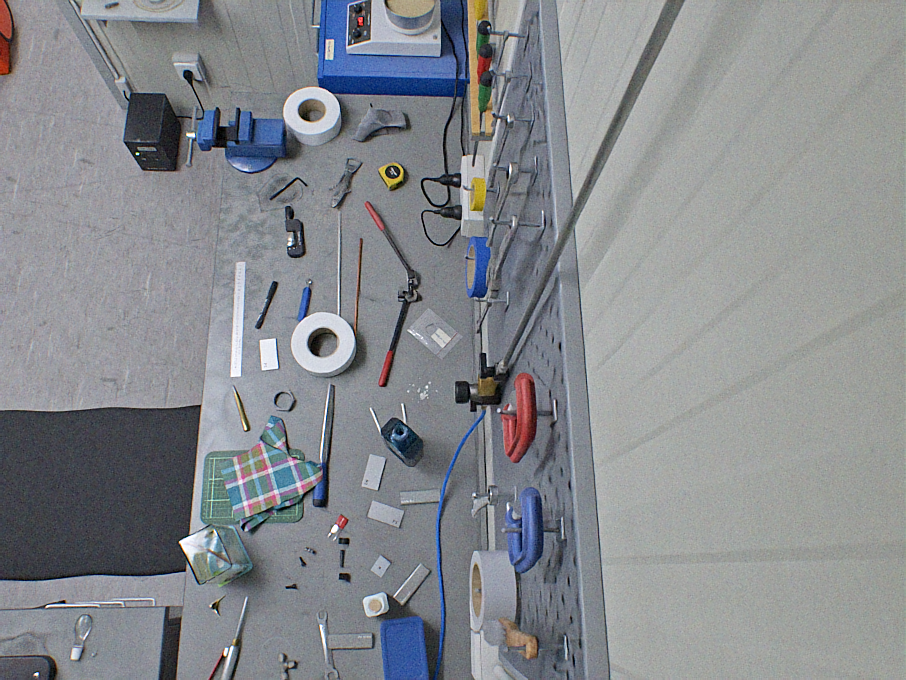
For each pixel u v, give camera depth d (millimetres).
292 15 2506
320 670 1546
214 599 1576
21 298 2688
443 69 2003
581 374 726
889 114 269
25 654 1559
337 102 1940
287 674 1531
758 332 370
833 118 305
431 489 1684
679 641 477
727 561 406
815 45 318
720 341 416
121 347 2656
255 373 1743
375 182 1931
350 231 1880
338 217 1885
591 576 664
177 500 2490
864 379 284
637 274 567
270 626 1567
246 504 1628
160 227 2818
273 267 1833
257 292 1809
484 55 1336
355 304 1817
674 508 487
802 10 328
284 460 1653
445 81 2006
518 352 1050
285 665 1533
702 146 441
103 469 2508
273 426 1689
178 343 2676
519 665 1033
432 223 1904
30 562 2391
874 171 278
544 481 849
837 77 302
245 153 1879
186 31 2569
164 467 2524
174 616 1730
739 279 392
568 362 729
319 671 1545
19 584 2377
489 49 1331
